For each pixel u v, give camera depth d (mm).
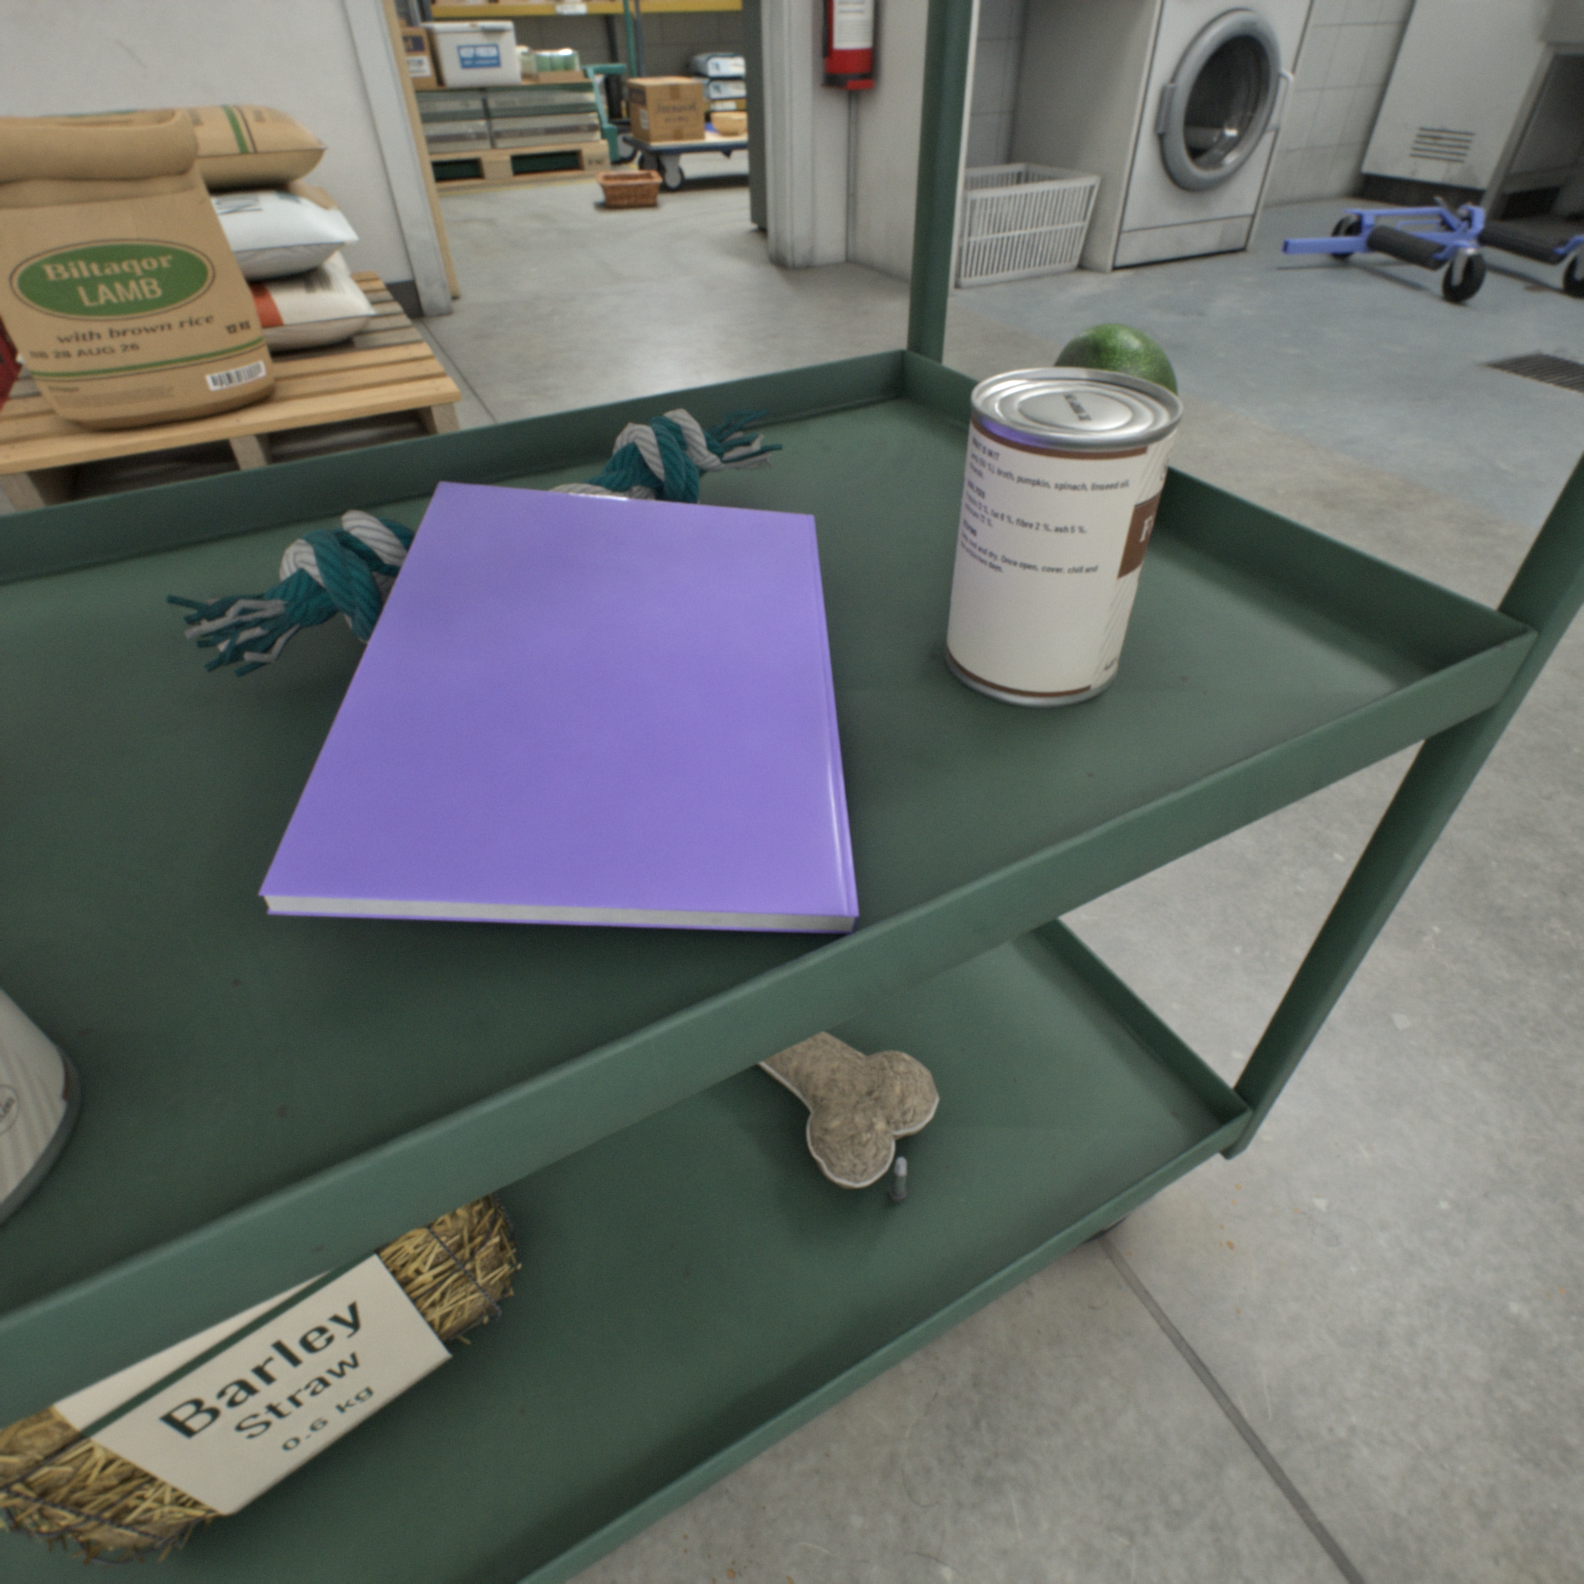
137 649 413
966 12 516
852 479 546
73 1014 264
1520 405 2061
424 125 4453
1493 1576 549
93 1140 234
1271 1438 603
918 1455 599
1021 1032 662
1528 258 2901
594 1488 463
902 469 556
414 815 280
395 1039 256
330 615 394
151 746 359
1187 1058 617
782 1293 531
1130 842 283
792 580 392
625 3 4852
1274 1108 780
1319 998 506
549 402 2168
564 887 269
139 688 389
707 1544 566
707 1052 235
